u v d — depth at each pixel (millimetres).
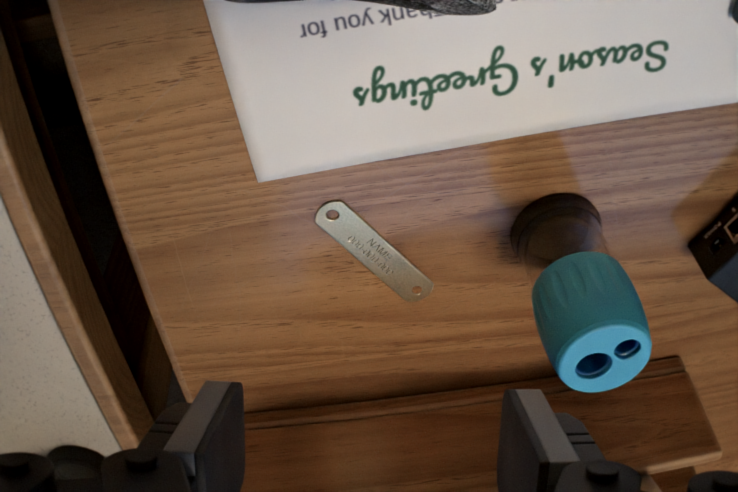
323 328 374
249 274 351
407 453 375
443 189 331
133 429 400
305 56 290
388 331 378
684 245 360
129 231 332
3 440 398
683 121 319
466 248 351
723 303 386
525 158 325
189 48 284
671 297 380
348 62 293
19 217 311
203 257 343
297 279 355
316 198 329
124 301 581
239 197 326
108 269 615
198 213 329
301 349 381
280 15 279
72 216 466
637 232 353
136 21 276
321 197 329
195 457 116
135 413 407
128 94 293
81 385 374
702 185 340
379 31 286
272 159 316
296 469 373
